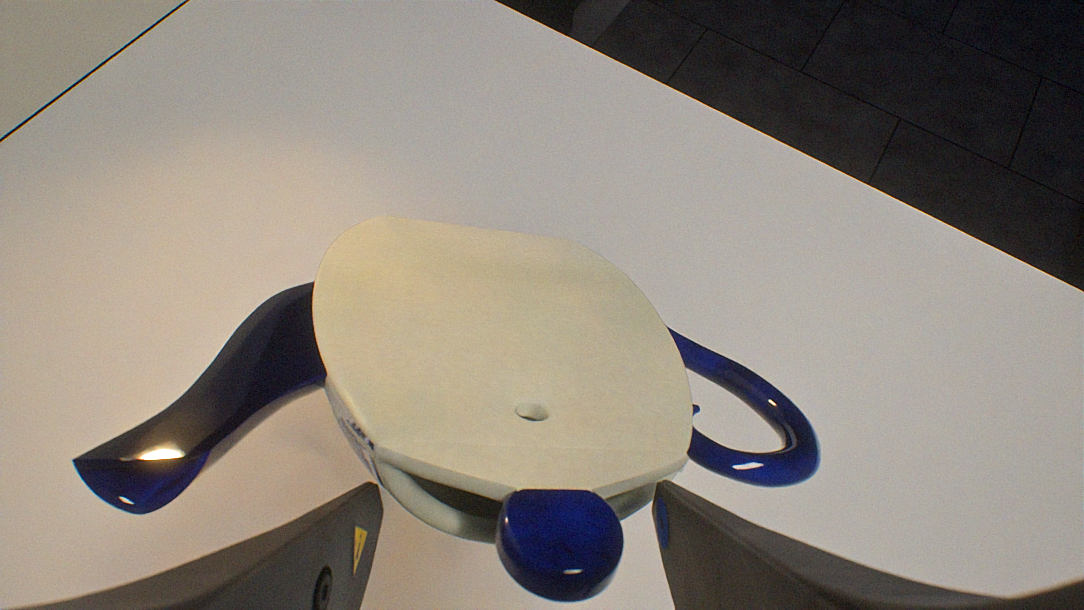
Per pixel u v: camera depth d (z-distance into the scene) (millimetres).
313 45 453
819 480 328
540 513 111
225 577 72
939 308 376
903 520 321
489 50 457
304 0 474
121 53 443
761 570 80
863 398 349
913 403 349
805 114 1596
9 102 399
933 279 385
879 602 57
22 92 402
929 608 51
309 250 378
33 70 401
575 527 110
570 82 446
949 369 359
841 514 321
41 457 319
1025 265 392
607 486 123
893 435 340
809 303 374
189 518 309
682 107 440
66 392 334
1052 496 329
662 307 370
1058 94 1659
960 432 342
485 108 433
